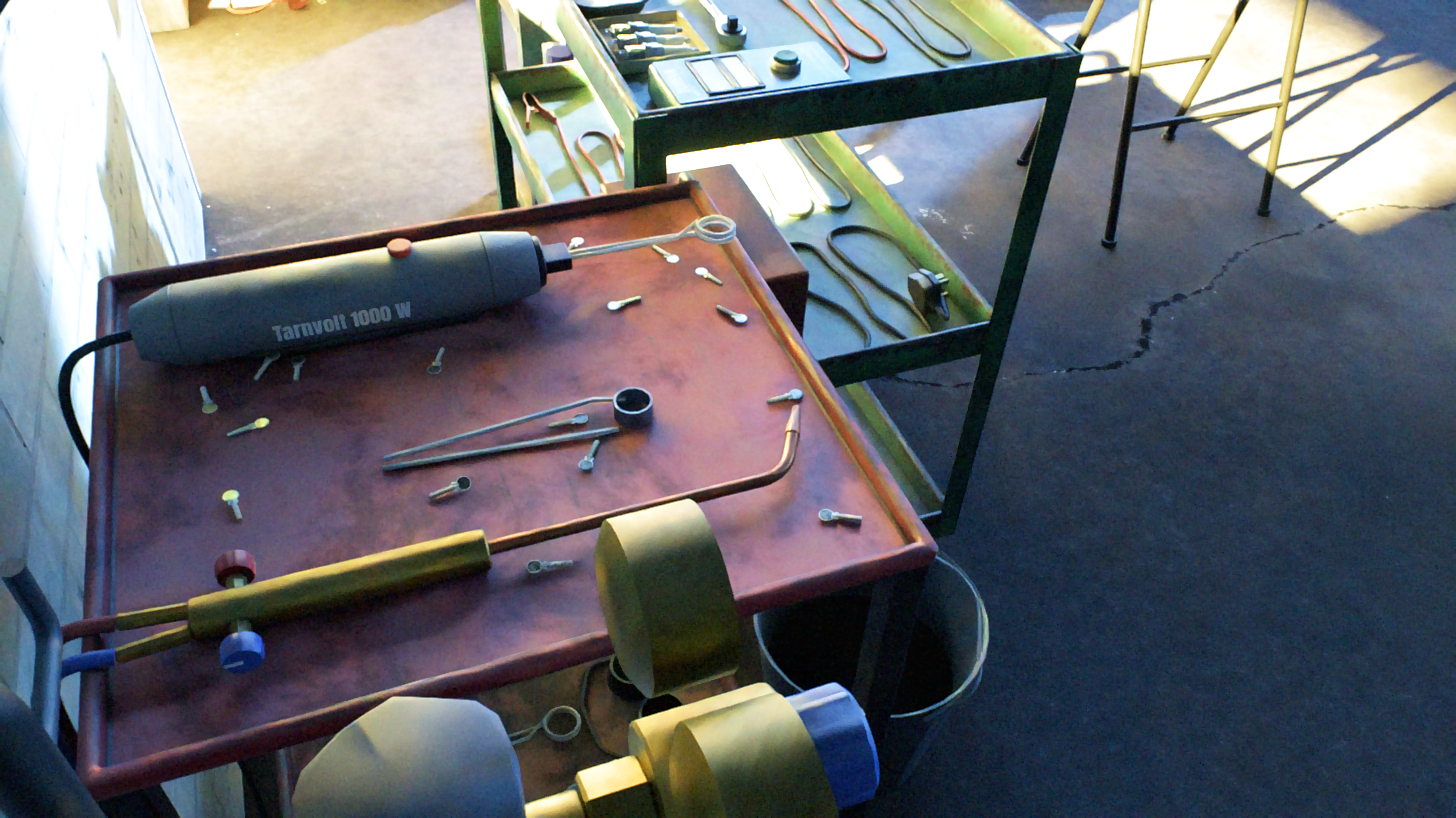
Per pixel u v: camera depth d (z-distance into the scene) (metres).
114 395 0.794
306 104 2.667
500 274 0.849
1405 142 2.762
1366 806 1.456
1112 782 1.466
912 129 2.701
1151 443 1.938
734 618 0.315
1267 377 2.081
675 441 0.787
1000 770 1.472
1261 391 2.051
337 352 0.841
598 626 0.671
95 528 0.693
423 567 0.670
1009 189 2.521
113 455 0.752
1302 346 2.153
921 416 1.963
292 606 0.649
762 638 1.375
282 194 2.384
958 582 1.378
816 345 1.356
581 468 0.760
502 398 0.812
